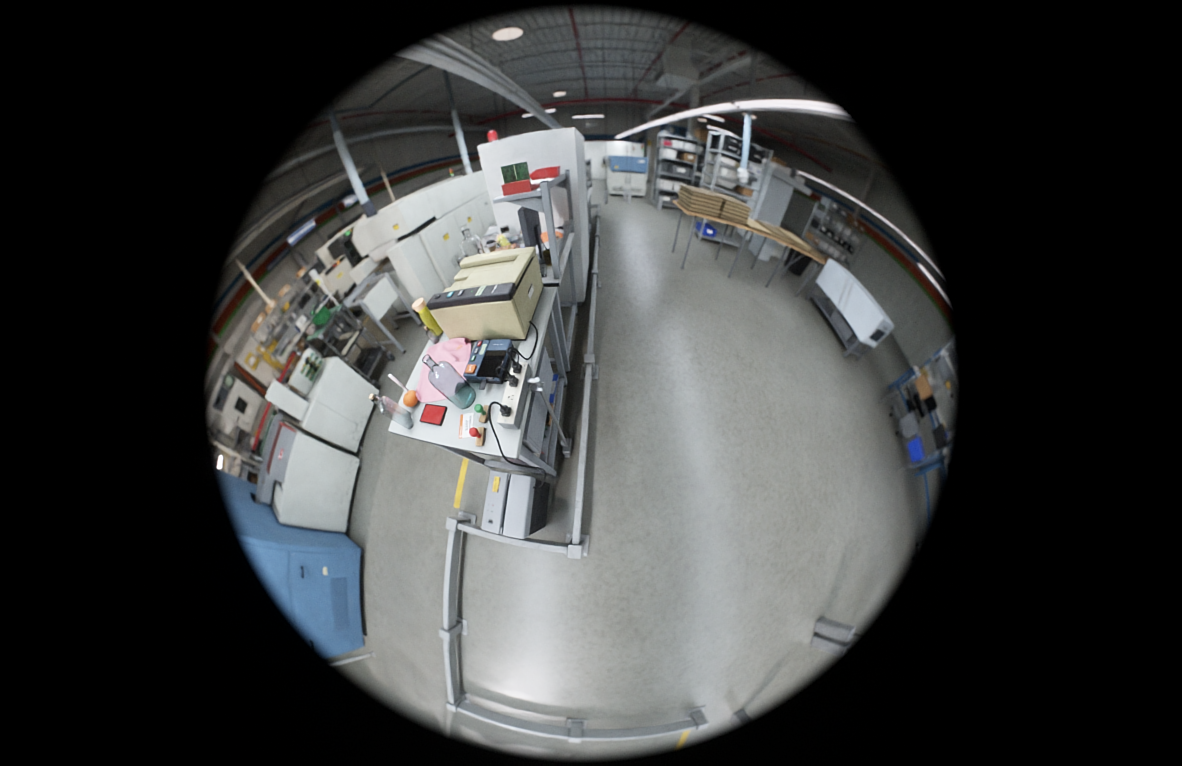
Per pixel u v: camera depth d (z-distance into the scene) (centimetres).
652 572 97.7
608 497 127.1
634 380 172.6
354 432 135.9
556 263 94.0
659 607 83.0
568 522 119.5
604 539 112.5
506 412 56.2
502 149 87.6
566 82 316.4
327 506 81.1
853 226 205.2
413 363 198.7
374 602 64.4
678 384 168.4
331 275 180.3
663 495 124.7
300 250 174.3
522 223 83.9
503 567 102.4
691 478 128.5
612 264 274.4
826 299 226.2
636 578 96.6
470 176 210.3
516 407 59.5
